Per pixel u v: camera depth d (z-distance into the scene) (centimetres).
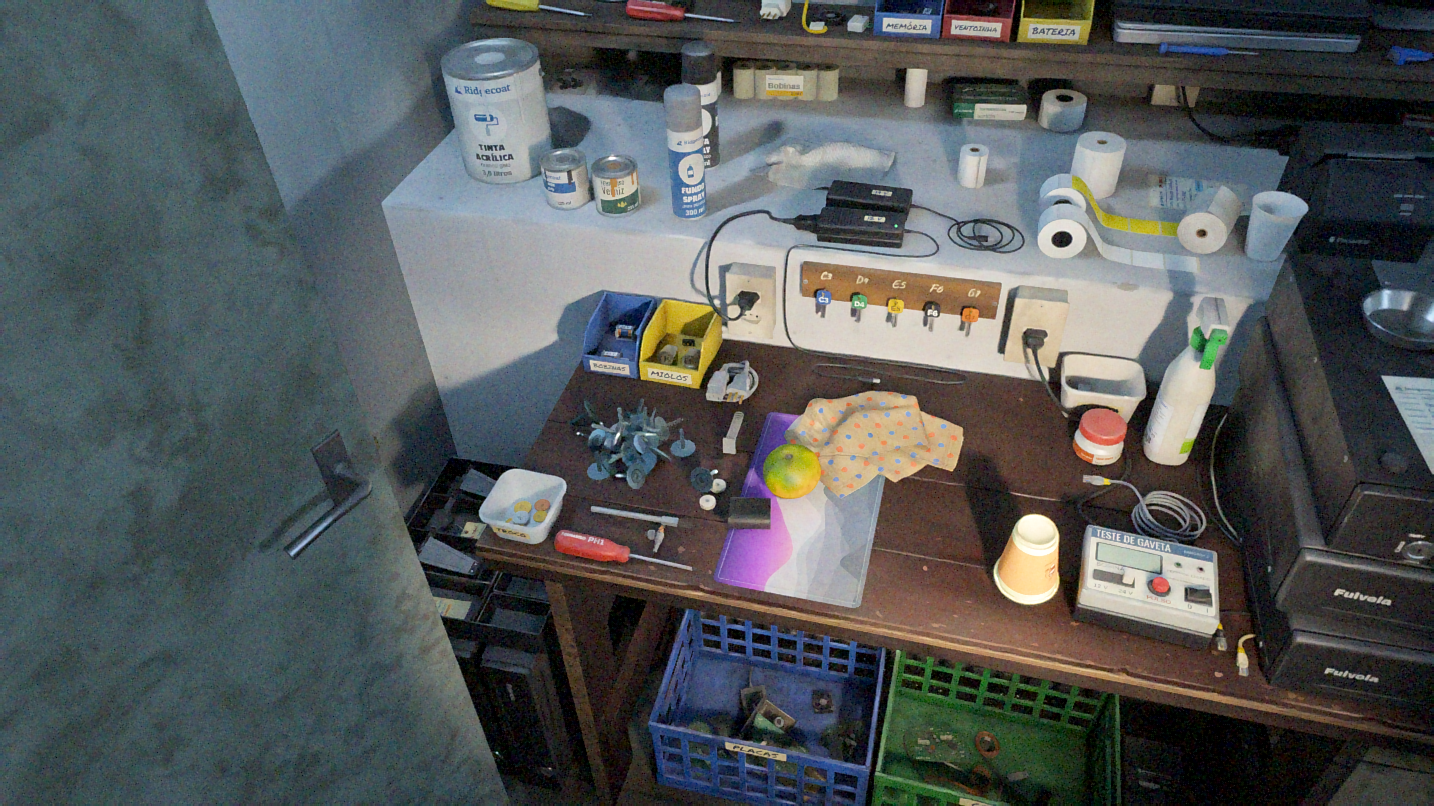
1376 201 135.5
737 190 164.4
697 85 159.8
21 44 75.0
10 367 81.9
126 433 92.6
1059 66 155.1
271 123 138.0
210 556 105.6
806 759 173.2
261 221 97.3
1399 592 101.3
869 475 139.1
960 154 160.1
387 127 164.9
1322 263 122.4
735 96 191.0
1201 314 126.7
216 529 105.0
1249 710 114.7
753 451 144.7
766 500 132.7
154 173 86.7
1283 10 145.2
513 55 163.1
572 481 141.7
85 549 93.0
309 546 117.4
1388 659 104.6
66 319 84.5
